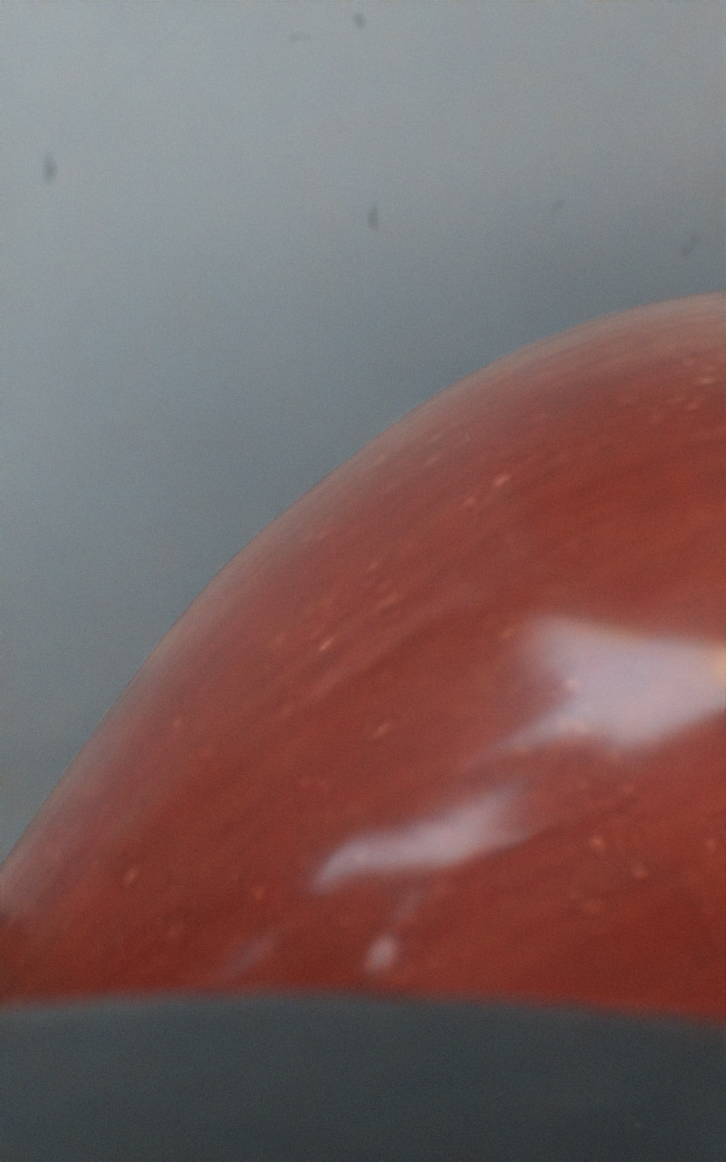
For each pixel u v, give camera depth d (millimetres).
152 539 176
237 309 171
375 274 171
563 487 142
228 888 142
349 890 139
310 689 142
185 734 146
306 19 166
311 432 174
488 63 167
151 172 169
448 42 167
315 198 169
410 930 138
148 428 173
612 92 168
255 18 166
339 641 143
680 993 138
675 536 139
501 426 146
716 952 137
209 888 142
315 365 172
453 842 138
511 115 168
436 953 138
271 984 141
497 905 137
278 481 175
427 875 138
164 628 177
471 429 147
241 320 171
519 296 172
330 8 166
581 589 138
